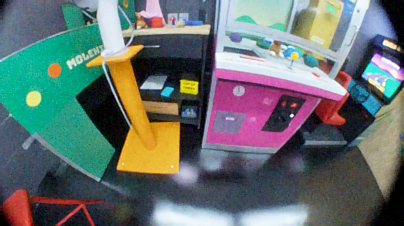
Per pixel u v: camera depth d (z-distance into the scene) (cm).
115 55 43.9
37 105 30.9
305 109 57.6
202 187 77.5
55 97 40.4
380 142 48.1
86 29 50.0
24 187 34.1
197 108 130.9
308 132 103.2
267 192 70.7
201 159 94.8
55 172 67.2
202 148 102.8
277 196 67.0
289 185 71.6
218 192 74.4
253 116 68.7
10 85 17.4
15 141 34.9
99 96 129.7
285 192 68.1
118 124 119.9
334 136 97.1
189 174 85.0
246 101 62.2
